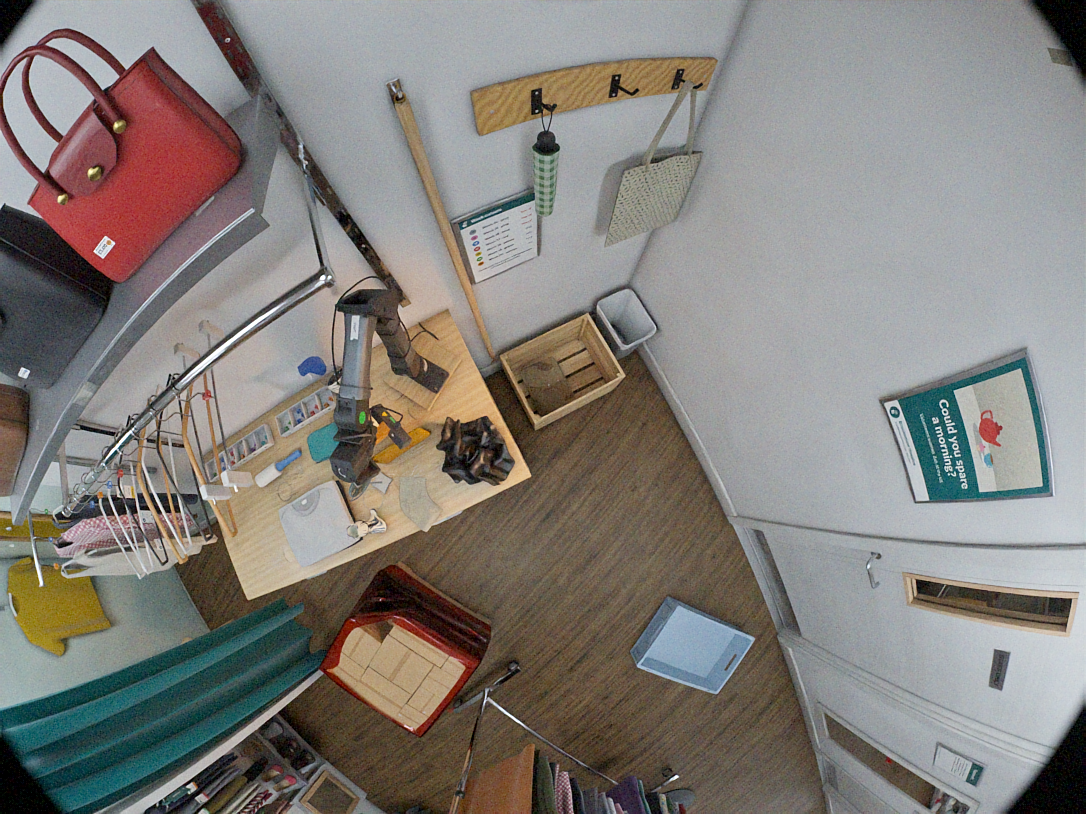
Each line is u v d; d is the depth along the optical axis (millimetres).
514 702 1555
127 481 787
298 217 534
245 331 381
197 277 236
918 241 384
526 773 808
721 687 1394
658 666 1518
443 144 564
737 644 1534
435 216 697
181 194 199
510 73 468
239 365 784
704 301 1224
